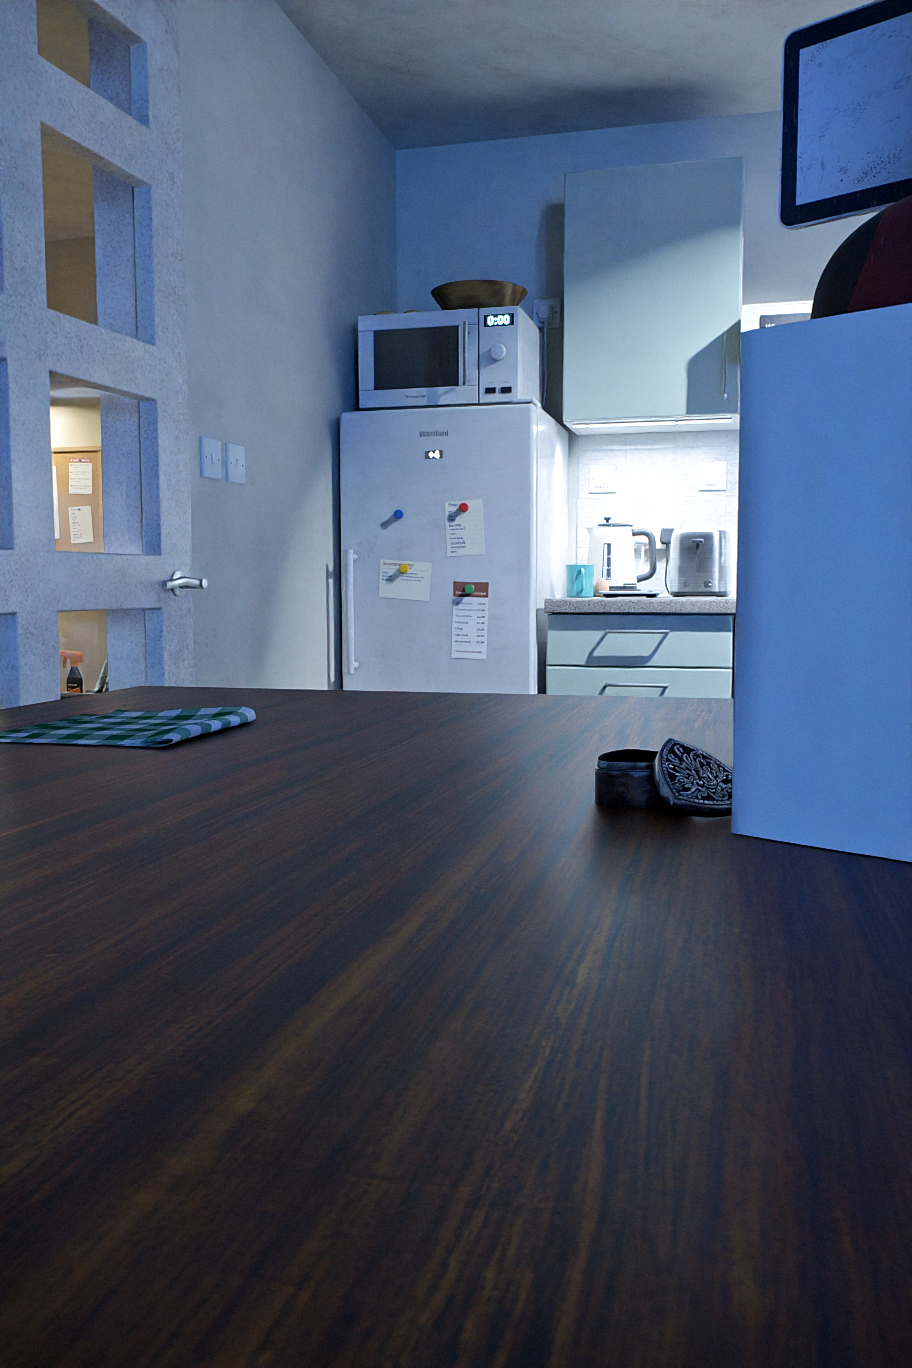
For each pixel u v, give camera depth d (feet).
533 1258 0.600
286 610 9.343
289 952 1.101
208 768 2.213
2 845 1.559
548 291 11.656
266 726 2.871
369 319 10.285
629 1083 0.810
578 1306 0.560
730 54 9.787
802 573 1.516
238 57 8.274
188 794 1.937
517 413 9.780
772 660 1.555
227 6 8.087
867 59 2.969
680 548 10.432
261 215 8.714
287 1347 0.530
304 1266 0.593
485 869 1.421
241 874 1.399
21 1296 0.569
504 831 1.640
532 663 9.960
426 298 11.982
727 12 9.069
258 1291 0.572
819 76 3.057
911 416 1.406
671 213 10.286
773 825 1.571
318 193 9.840
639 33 9.411
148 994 0.989
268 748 2.483
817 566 1.501
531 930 1.170
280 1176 0.684
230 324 8.236
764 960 1.074
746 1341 0.534
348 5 8.944
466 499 9.960
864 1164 0.696
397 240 12.004
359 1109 0.771
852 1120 0.753
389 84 10.357
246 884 1.352
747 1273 0.586
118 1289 0.574
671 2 8.911
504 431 9.822
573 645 10.006
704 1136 0.732
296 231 9.385
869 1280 0.580
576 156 11.465
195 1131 0.740
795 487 1.515
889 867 1.426
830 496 1.483
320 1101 0.783
